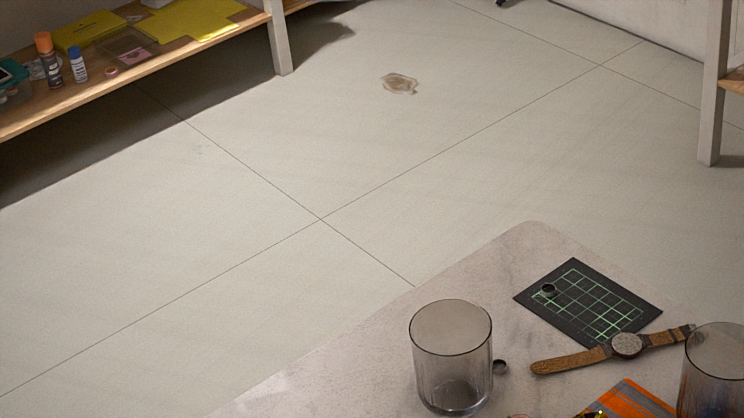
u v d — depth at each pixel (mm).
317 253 2929
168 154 3425
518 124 3350
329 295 2781
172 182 3290
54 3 3712
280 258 2928
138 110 3681
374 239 2953
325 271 2862
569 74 3571
